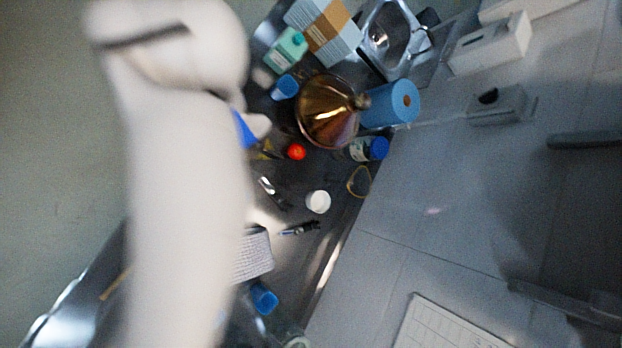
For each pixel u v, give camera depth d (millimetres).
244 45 186
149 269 108
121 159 1275
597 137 509
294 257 886
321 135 782
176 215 116
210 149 135
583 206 493
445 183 757
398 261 738
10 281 1090
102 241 1251
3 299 1081
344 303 806
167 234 113
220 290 117
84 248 1215
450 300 579
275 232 839
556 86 658
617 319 304
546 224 521
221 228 124
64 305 558
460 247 625
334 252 928
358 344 694
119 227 604
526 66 758
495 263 551
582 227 479
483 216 622
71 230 1186
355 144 945
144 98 135
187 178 123
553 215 520
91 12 146
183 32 149
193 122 135
